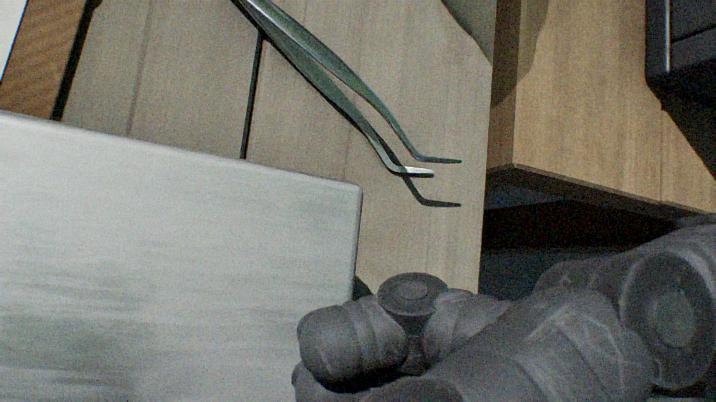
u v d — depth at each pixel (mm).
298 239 161
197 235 148
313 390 109
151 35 243
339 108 284
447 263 305
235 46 261
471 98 325
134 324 138
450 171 312
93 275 135
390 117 265
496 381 58
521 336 63
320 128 277
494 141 357
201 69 252
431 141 308
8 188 129
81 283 134
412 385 59
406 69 306
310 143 274
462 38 327
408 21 310
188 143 246
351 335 99
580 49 375
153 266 142
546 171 348
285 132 268
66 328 131
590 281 70
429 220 302
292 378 117
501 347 63
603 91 382
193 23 253
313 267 162
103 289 136
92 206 137
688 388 731
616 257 71
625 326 63
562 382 59
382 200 290
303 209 163
